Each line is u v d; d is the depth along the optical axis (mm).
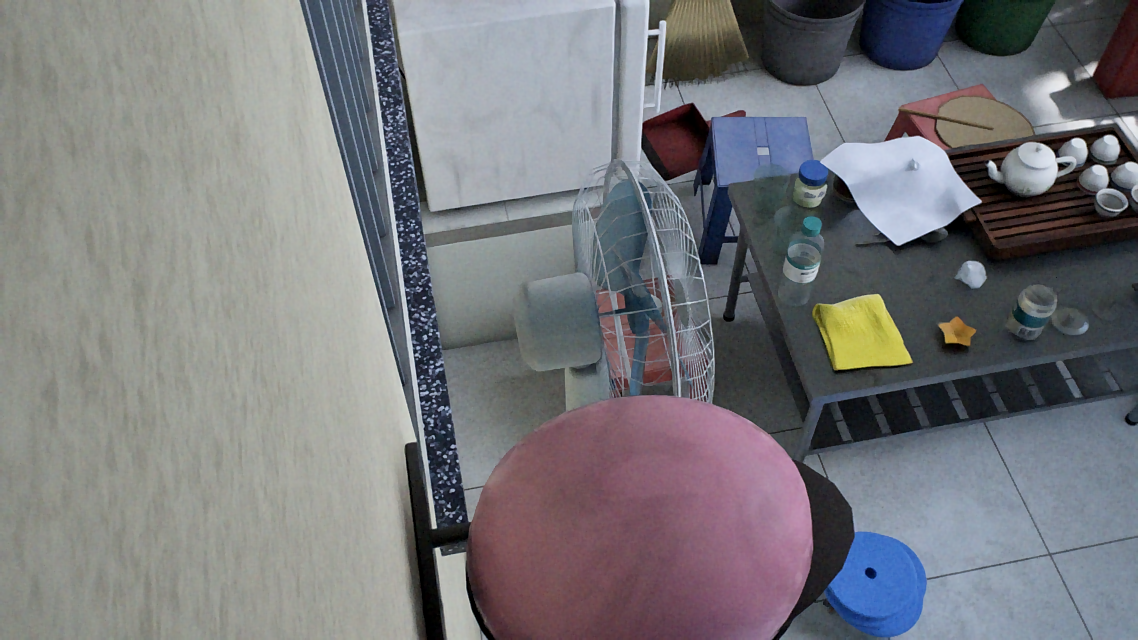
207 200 280
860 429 2226
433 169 2085
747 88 3086
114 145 206
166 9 270
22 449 141
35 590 138
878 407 2444
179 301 234
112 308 188
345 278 613
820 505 806
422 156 2051
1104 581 2191
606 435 723
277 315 359
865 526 2270
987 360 1981
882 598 2047
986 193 2181
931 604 2167
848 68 3131
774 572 698
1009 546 2239
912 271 2108
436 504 1168
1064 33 3210
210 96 308
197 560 214
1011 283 2087
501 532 706
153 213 225
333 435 449
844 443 2212
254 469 282
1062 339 2007
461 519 1157
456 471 1192
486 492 743
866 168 2141
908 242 2153
